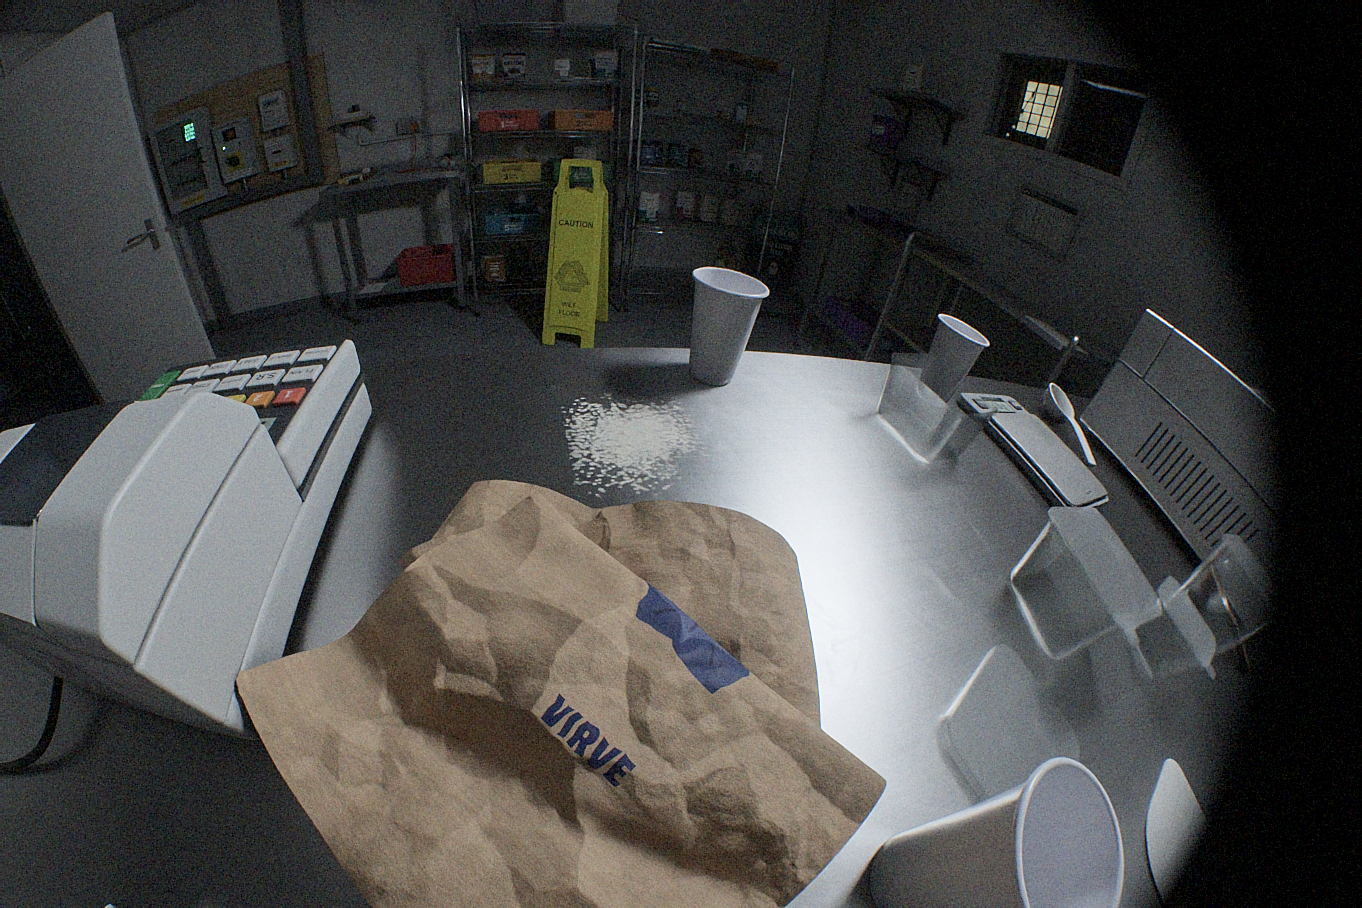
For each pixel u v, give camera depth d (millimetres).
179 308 1585
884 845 130
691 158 2151
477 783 174
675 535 238
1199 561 187
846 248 2125
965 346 324
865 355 1627
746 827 136
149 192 1166
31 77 575
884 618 221
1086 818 57
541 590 220
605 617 201
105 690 155
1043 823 74
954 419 375
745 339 354
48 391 2596
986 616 209
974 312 1323
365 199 2359
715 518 237
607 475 310
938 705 176
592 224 1848
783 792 139
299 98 1732
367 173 2098
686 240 2708
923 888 89
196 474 147
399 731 190
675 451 328
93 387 1741
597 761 163
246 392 260
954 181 1192
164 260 1402
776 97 1891
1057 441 327
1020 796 69
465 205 2478
